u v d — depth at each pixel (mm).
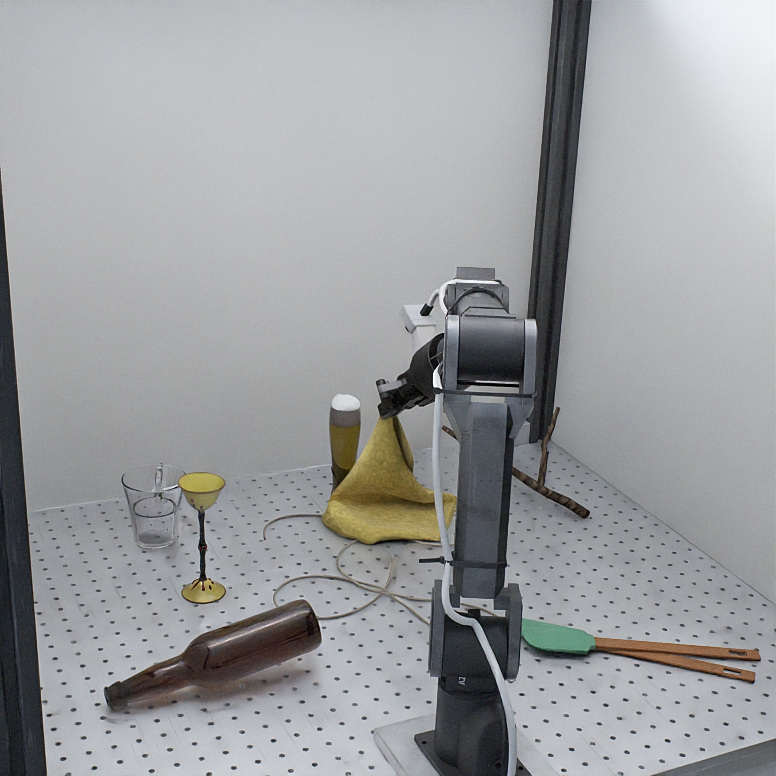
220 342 1737
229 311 1726
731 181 1528
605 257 1794
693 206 1600
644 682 1385
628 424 1792
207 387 1753
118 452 1731
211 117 1620
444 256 1839
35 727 927
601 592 1565
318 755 1248
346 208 1746
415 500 1726
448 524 1711
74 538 1642
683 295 1641
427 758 1225
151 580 1550
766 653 1448
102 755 1236
